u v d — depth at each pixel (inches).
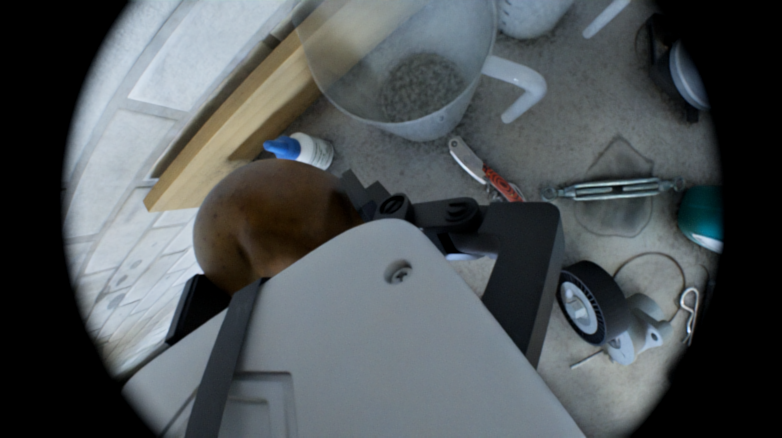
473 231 3.18
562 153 11.39
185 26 7.58
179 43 7.90
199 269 28.66
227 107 10.59
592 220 11.31
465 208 3.25
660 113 10.36
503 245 2.78
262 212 4.20
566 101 11.20
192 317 4.09
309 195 4.41
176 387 2.03
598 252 11.33
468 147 11.73
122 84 7.65
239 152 13.06
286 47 9.88
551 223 2.70
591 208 11.28
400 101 12.67
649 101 10.43
